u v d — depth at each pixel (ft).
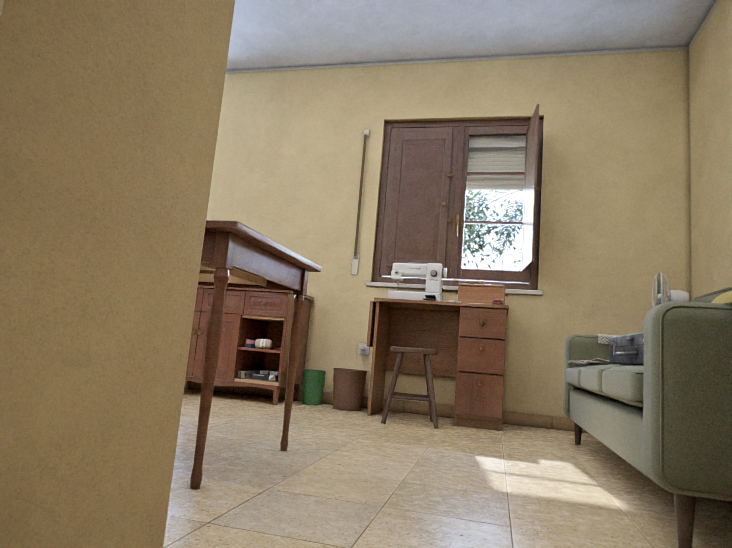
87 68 1.507
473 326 10.863
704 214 10.761
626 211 11.912
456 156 13.233
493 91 13.111
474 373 10.754
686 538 4.144
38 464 1.404
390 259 13.133
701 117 11.168
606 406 6.347
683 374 4.195
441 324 12.317
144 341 1.806
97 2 1.533
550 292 12.005
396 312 12.613
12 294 1.306
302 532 3.849
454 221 12.927
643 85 12.285
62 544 1.496
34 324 1.372
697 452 4.083
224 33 2.225
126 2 1.649
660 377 4.274
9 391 1.310
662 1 10.820
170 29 1.869
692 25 11.478
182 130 1.965
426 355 10.424
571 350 9.547
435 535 4.026
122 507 1.735
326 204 13.658
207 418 4.806
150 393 1.850
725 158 9.869
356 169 13.624
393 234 13.222
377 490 5.192
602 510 5.152
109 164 1.608
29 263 1.349
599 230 11.980
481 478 6.103
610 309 11.651
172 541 3.479
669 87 12.141
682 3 10.829
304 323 12.867
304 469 5.812
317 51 13.716
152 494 1.887
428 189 13.207
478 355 10.745
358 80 14.036
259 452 6.507
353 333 12.922
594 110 12.453
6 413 1.304
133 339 1.751
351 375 11.791
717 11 10.568
